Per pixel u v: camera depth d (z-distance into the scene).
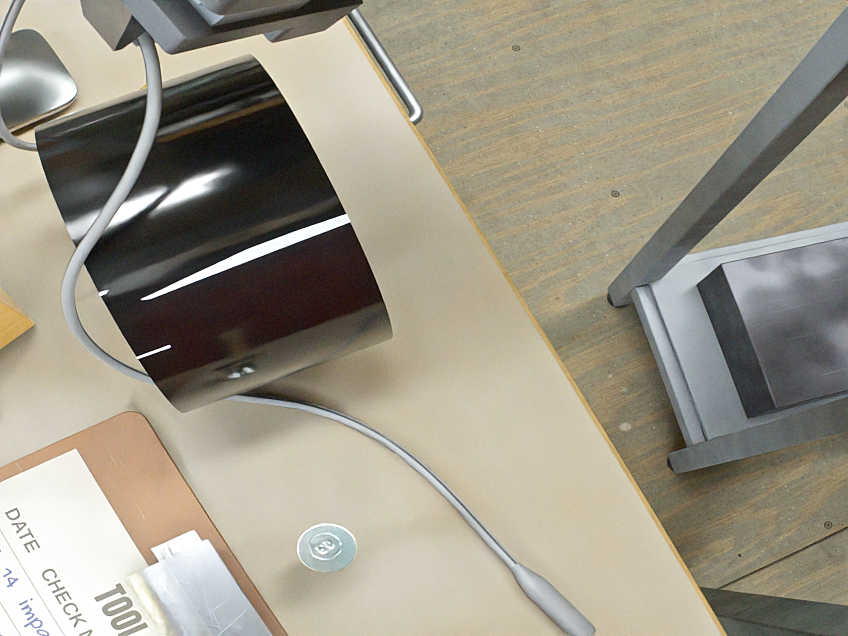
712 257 1.297
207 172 0.338
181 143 0.341
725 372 1.254
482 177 1.476
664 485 1.360
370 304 0.364
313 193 0.341
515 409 0.457
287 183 0.340
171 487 0.439
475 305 0.470
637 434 1.379
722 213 1.017
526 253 1.446
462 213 0.482
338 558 0.387
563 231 1.457
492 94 1.515
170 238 0.334
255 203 0.338
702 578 1.326
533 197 1.470
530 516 0.444
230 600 0.408
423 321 0.467
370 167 0.487
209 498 0.441
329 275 0.350
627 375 1.402
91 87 0.495
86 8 0.294
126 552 0.430
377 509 0.442
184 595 0.416
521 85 1.521
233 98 0.351
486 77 1.523
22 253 0.470
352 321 0.368
